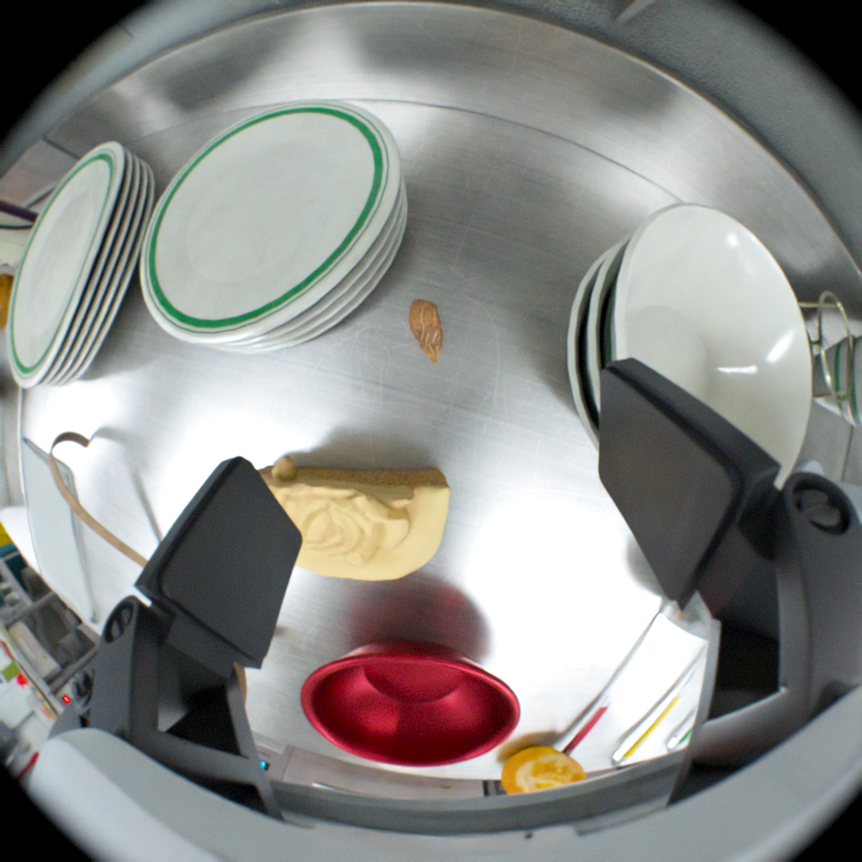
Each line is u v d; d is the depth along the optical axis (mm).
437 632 215
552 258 175
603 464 66
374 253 135
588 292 121
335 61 101
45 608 1019
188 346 178
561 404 190
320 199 124
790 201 85
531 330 183
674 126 96
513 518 201
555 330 183
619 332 84
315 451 192
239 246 126
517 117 146
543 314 181
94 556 205
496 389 188
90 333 141
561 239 172
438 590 209
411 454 193
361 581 207
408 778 952
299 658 220
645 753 275
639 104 93
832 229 72
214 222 122
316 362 183
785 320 89
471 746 185
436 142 158
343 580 207
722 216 75
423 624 214
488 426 192
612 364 54
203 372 181
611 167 160
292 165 119
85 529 200
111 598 214
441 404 189
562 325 182
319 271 124
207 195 118
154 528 199
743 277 95
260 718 238
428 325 166
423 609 211
